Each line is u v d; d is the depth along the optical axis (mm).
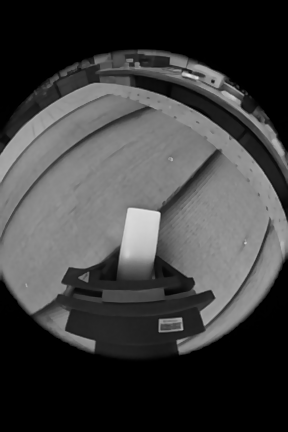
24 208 154
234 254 132
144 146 187
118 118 217
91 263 133
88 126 212
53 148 196
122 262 99
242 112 191
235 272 122
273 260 114
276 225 141
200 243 140
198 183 166
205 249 137
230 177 172
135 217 112
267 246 128
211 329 87
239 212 152
